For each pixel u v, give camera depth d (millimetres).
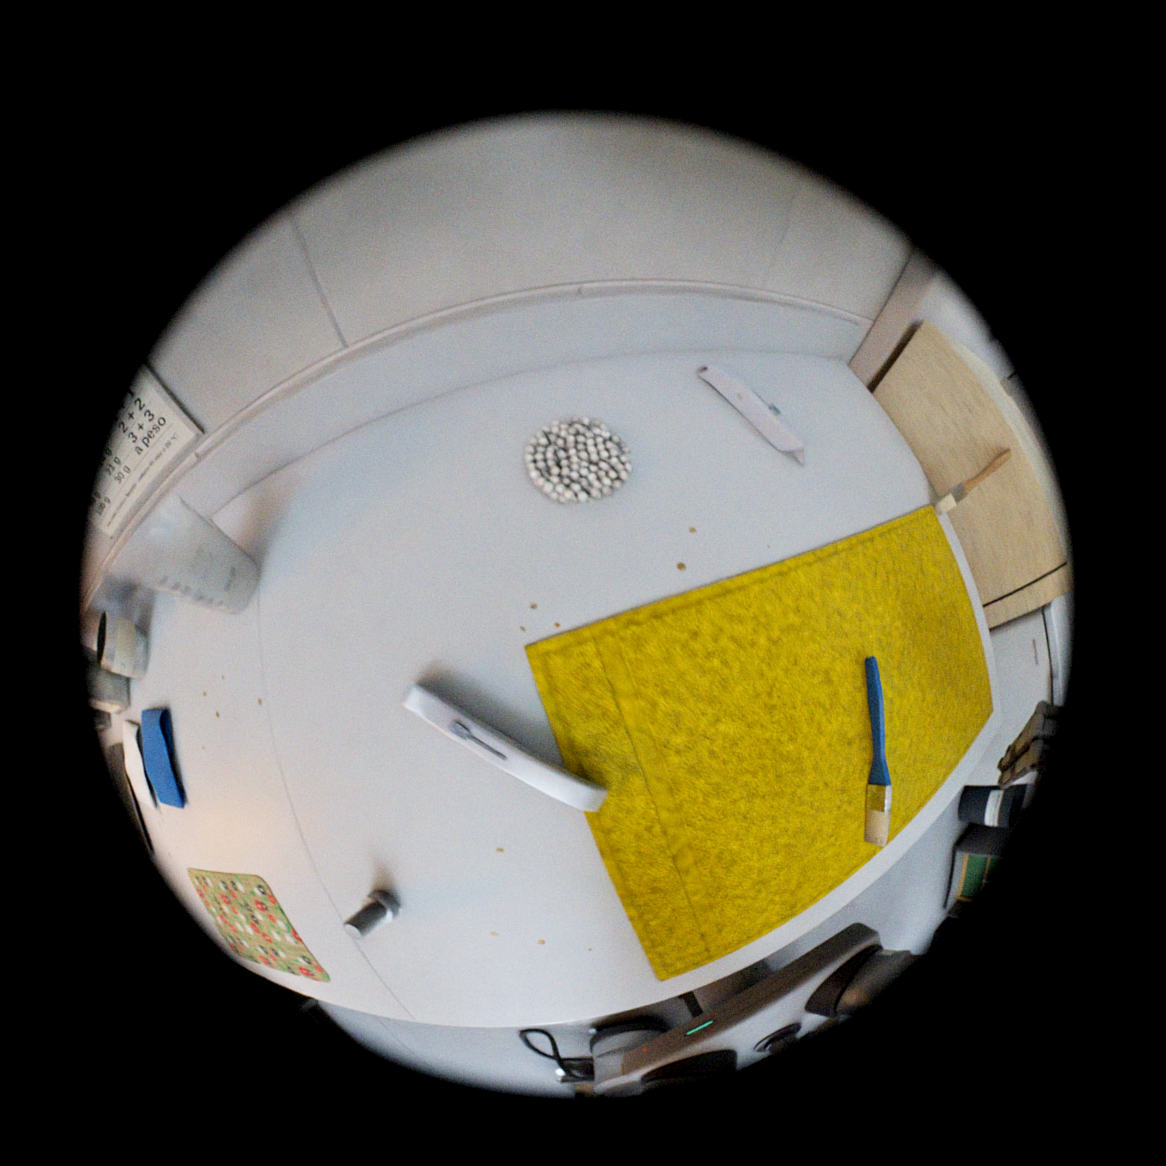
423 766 256
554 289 288
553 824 247
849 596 297
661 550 309
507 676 278
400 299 237
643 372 374
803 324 350
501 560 304
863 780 247
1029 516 187
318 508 319
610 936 216
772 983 268
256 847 213
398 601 293
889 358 367
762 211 182
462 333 290
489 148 99
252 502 325
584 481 308
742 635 285
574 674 275
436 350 298
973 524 316
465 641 285
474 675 278
